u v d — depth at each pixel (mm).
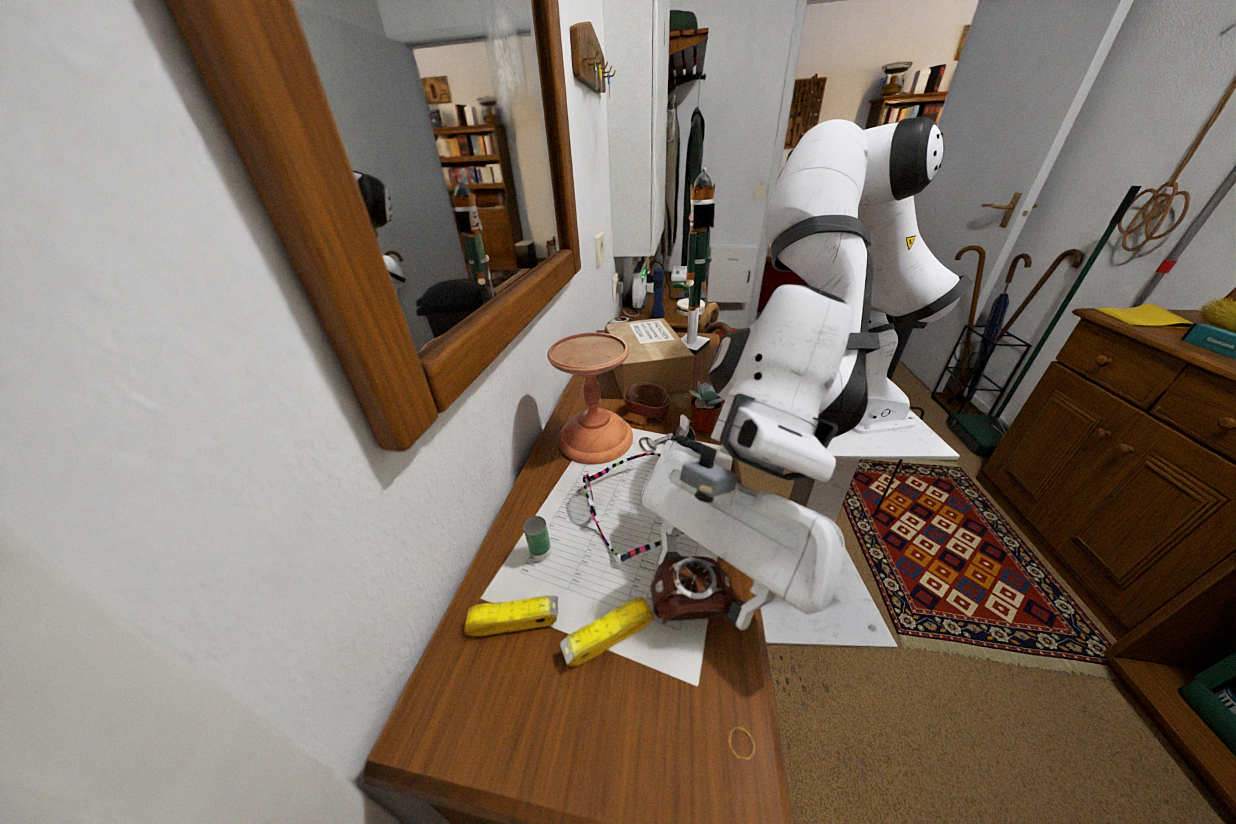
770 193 2670
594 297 1064
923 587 1284
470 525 473
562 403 732
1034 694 1028
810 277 505
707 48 2341
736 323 3205
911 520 1513
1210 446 950
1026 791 877
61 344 153
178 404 190
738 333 419
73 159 153
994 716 993
